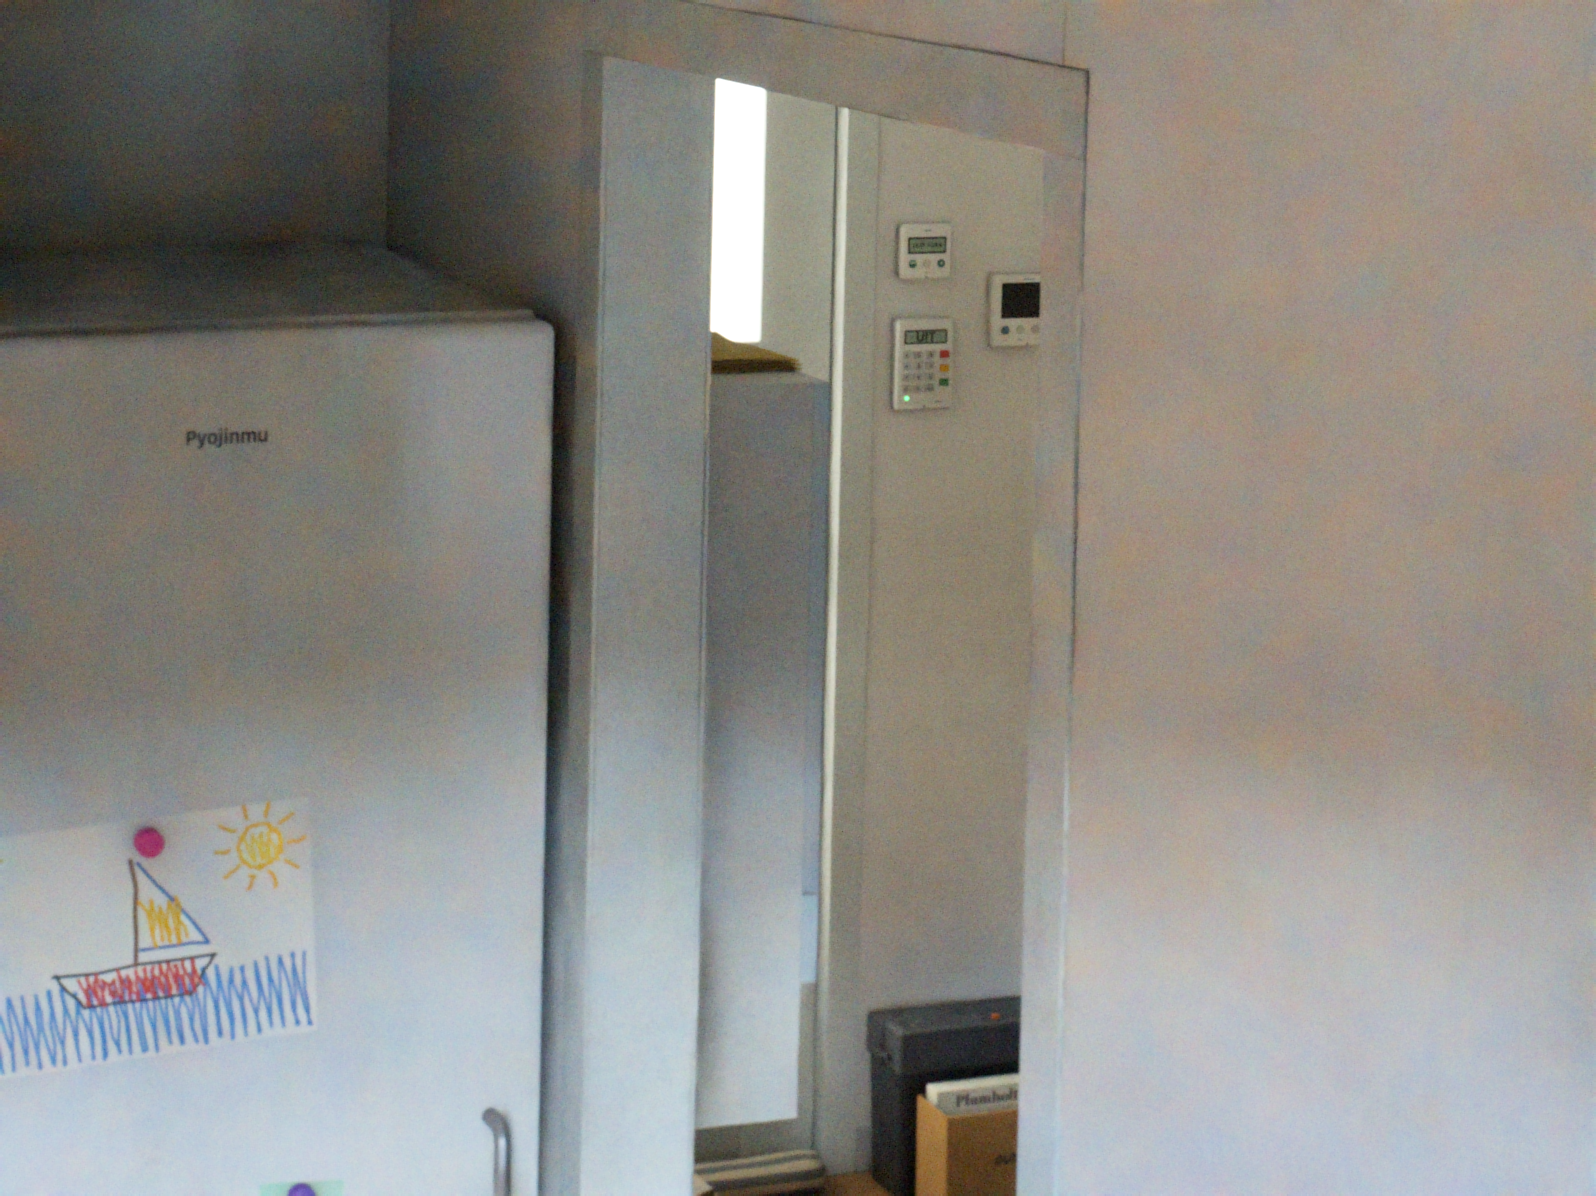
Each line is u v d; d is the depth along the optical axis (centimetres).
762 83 320.2
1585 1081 210.9
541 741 362.3
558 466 368.8
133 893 347.8
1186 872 253.0
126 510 345.6
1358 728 233.0
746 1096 388.2
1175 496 254.5
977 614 684.2
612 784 360.4
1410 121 227.7
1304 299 239.1
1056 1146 269.8
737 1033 387.4
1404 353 228.3
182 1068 350.5
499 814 361.0
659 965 363.3
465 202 395.7
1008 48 277.9
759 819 387.0
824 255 672.2
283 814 352.8
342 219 419.2
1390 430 229.7
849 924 676.8
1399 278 228.8
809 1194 665.4
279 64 415.5
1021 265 683.8
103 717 345.8
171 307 361.4
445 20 402.1
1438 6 224.9
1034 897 272.8
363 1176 357.8
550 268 371.1
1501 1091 218.6
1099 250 264.7
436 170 404.9
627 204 357.8
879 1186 673.7
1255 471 244.7
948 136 676.9
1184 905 253.3
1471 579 221.5
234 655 350.2
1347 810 234.2
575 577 363.0
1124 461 261.2
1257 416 244.4
